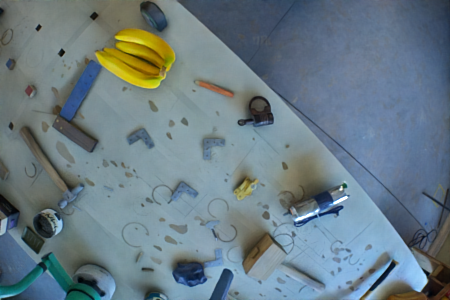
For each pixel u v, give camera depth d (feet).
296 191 1.964
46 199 1.725
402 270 2.252
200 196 1.873
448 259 4.821
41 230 1.662
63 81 1.661
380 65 4.953
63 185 1.683
